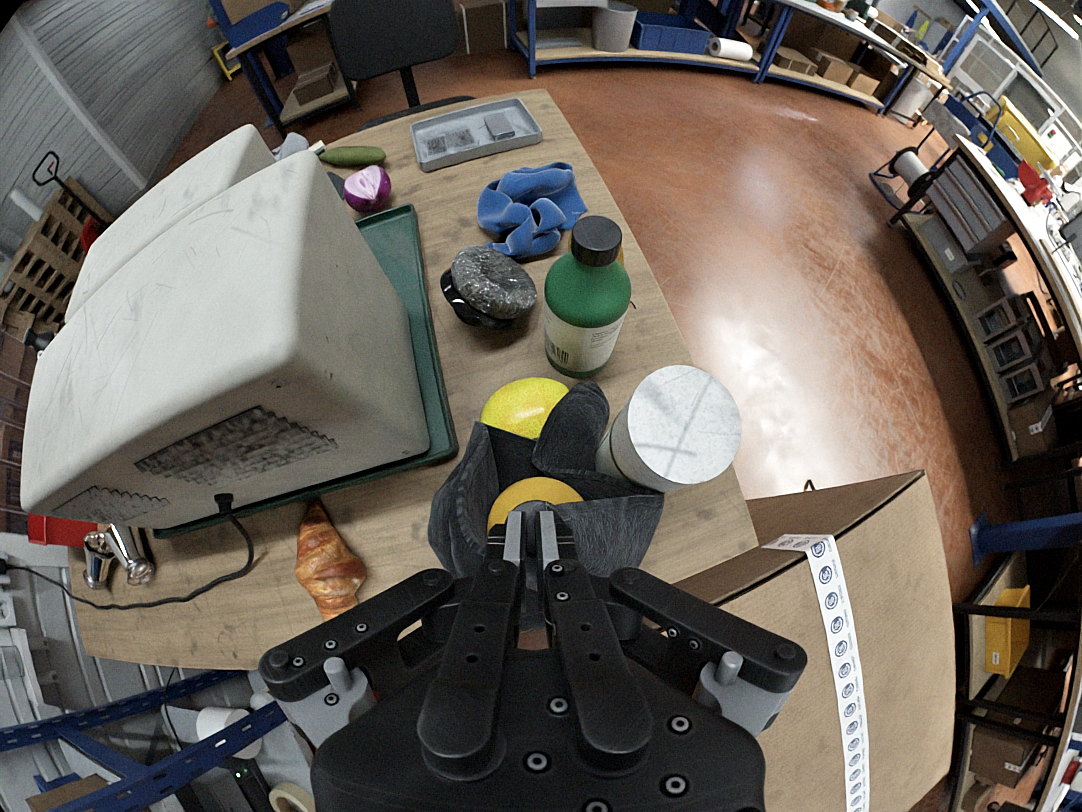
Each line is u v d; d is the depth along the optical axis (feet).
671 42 5.771
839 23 4.329
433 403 1.259
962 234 3.914
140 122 3.921
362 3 1.674
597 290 0.876
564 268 0.884
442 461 1.229
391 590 0.290
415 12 1.973
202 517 1.042
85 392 0.401
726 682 0.221
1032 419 3.409
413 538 1.158
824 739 1.053
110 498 0.525
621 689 0.181
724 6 8.207
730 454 0.610
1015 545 3.031
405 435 0.984
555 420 1.022
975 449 4.380
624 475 0.764
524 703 0.195
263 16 2.587
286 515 1.142
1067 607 2.318
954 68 7.699
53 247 2.642
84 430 0.379
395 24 2.018
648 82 6.305
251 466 0.740
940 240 4.676
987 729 2.179
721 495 1.241
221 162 0.579
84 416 0.387
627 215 5.007
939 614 1.202
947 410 4.532
